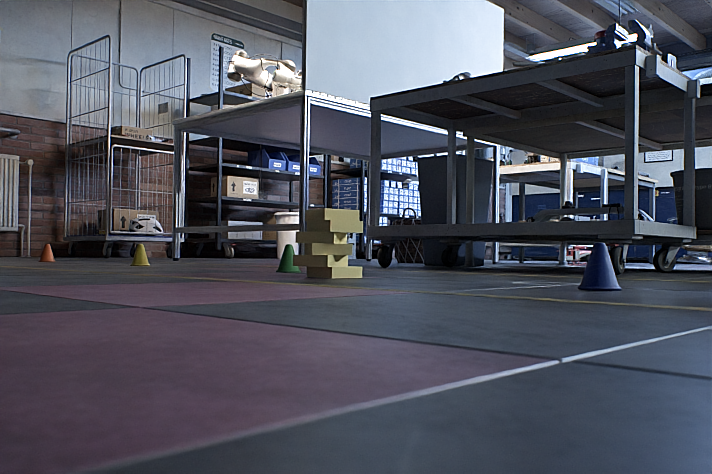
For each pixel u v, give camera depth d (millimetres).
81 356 397
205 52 6949
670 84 2800
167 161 6464
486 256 10501
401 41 4108
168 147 5703
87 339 473
